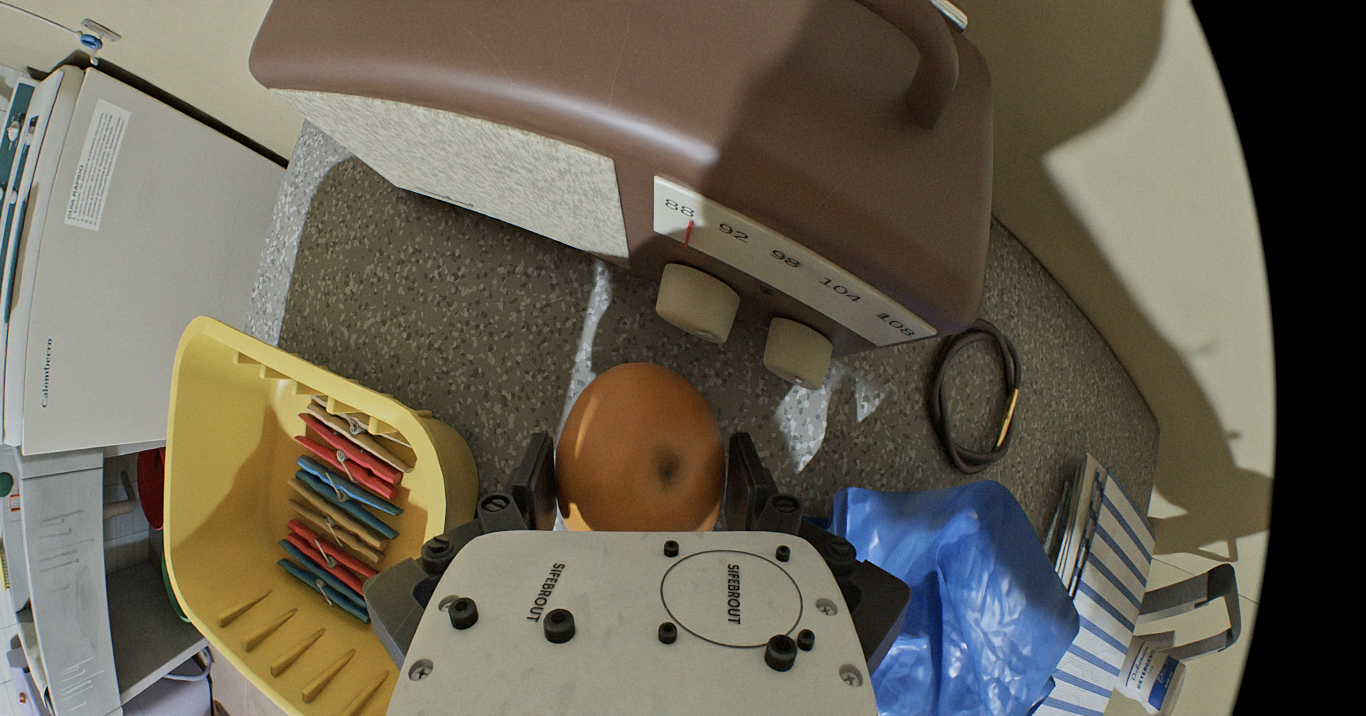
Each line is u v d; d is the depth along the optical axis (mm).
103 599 728
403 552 245
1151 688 151
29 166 279
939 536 195
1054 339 188
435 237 242
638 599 96
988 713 160
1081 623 152
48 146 311
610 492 166
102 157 463
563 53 96
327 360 254
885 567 184
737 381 223
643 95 94
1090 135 89
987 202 82
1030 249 192
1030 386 194
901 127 85
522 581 105
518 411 238
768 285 143
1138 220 87
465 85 102
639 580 102
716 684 74
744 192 96
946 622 204
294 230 257
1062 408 188
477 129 116
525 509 159
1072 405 186
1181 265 64
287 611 228
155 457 1158
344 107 126
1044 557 138
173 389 183
